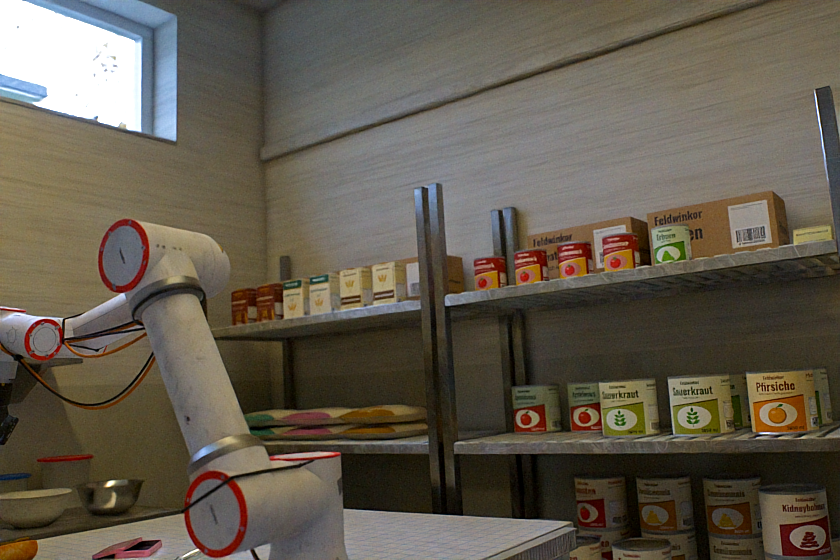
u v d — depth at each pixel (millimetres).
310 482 1129
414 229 3046
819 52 2201
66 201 2774
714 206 2146
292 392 3343
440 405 2316
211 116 3388
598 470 2501
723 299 2310
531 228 2730
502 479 2711
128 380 2882
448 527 1750
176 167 3197
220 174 3386
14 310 1458
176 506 2974
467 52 2966
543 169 2722
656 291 2404
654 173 2475
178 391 1100
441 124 3012
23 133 2673
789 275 2172
